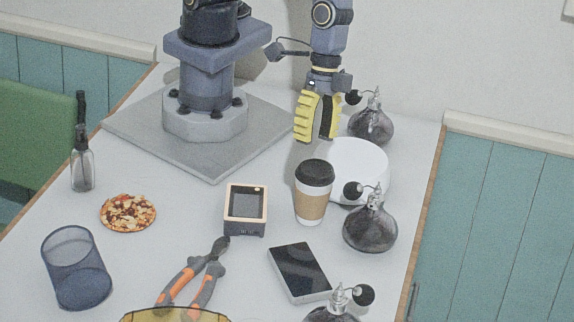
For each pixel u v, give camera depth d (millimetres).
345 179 1478
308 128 1250
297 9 1751
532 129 1753
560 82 1697
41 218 1391
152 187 1493
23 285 1263
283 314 1274
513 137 1760
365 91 1656
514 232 1889
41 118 1865
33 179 1928
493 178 1834
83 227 1281
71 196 1447
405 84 1779
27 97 1857
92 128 2018
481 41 1693
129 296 1269
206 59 1512
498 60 1705
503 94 1739
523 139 1757
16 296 1243
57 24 1898
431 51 1729
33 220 1385
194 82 1569
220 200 1484
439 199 1892
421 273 2005
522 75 1709
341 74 1231
